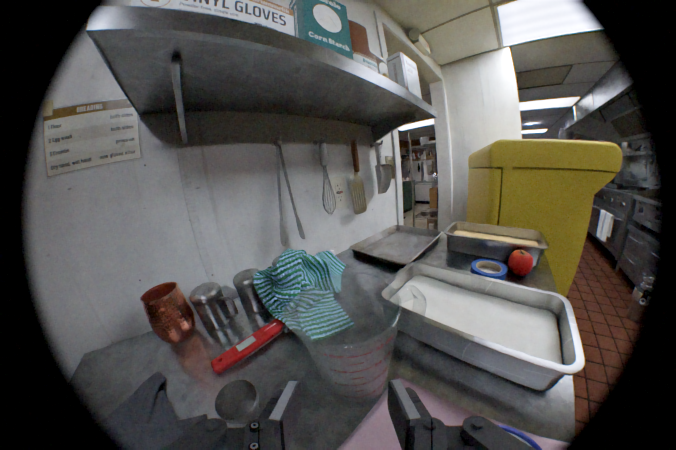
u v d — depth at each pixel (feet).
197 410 0.487
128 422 0.309
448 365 0.668
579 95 4.173
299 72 0.942
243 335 0.986
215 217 1.313
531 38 2.443
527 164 1.983
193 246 1.207
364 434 0.445
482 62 3.669
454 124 4.897
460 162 5.090
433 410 0.484
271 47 0.659
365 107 1.686
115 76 0.431
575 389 1.314
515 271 1.148
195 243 1.217
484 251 1.540
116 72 0.418
